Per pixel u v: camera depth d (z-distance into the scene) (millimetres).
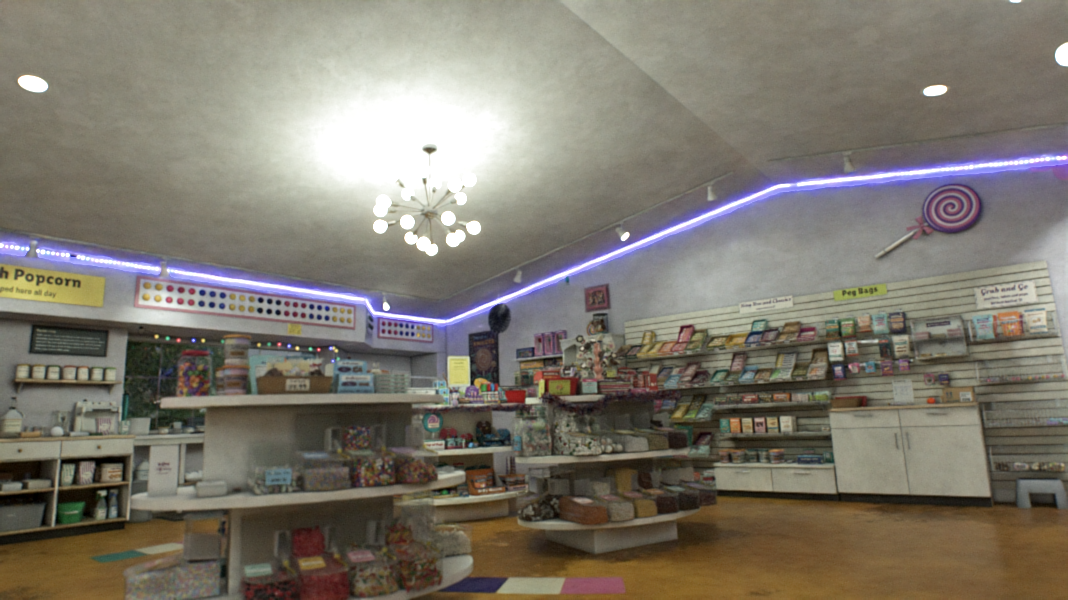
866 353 6056
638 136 5340
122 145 4272
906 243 5966
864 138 5306
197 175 4797
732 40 3922
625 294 7949
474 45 3907
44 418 5700
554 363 8434
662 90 4724
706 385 7077
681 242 7533
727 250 7142
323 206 5633
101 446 5509
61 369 5868
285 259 6635
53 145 4135
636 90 4670
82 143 4171
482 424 6029
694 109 5036
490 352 9319
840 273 6323
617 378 4930
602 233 7418
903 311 5896
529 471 8574
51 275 5542
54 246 5494
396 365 9931
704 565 3613
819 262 6470
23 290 5358
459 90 4325
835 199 6445
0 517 4922
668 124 5226
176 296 6386
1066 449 4982
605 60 4264
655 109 4968
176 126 4177
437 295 8686
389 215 6032
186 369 2663
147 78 3691
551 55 4122
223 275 6773
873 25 3600
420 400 2993
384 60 3903
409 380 10089
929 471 5260
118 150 4318
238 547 2578
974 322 5335
